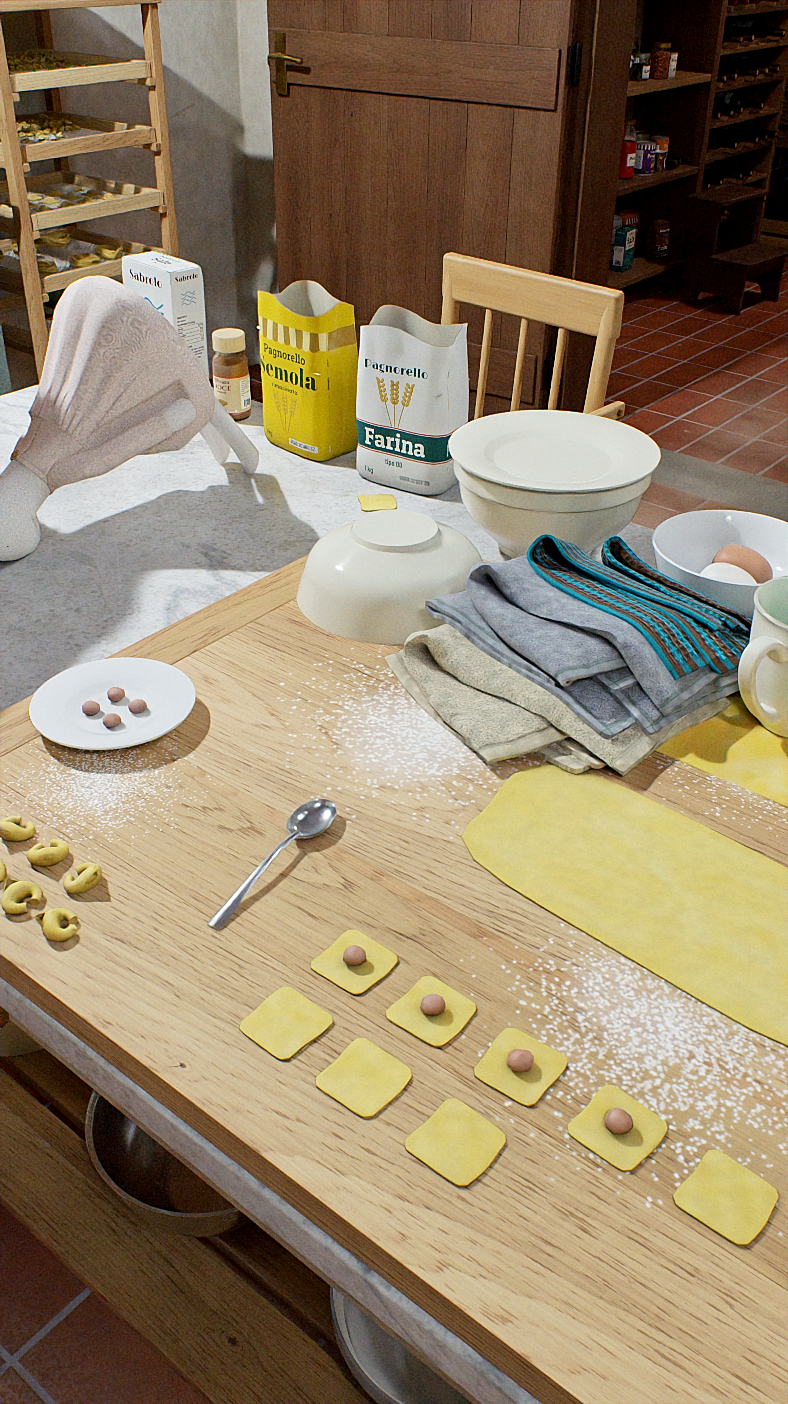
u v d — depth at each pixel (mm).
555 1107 609
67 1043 680
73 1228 1297
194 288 1450
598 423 1201
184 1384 1351
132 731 862
